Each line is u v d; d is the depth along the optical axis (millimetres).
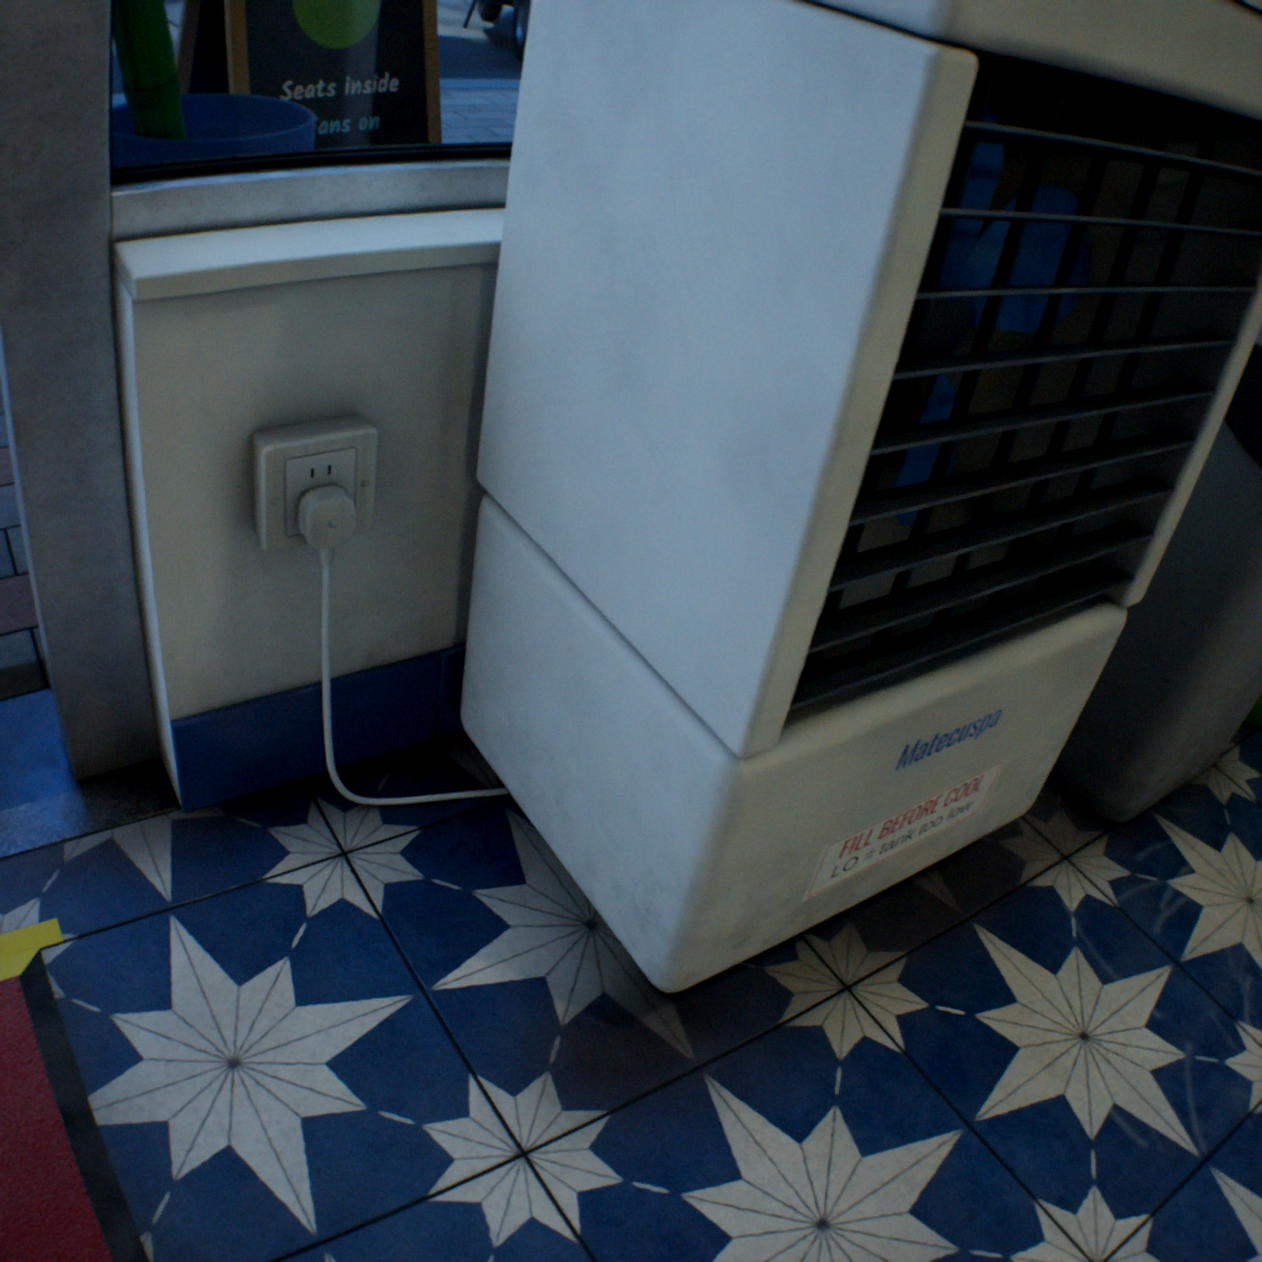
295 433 749
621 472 646
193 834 886
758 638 575
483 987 818
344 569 860
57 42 570
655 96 539
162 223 682
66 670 838
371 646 923
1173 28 455
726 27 483
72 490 756
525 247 678
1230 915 983
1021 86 766
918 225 442
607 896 784
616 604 684
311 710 915
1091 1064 829
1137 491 743
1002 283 564
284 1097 715
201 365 693
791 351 504
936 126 414
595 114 585
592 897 804
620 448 642
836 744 666
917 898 955
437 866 905
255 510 776
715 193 520
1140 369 751
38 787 891
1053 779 1105
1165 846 1052
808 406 504
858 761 696
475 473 878
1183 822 1085
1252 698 1088
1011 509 885
